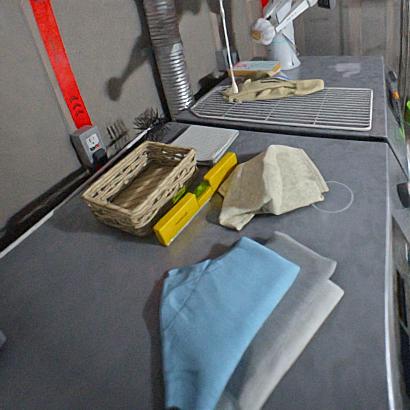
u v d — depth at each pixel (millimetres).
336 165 568
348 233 405
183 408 230
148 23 851
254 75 1037
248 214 458
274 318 283
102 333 298
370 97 833
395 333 282
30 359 285
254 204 457
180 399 236
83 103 678
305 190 480
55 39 599
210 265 353
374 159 568
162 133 730
